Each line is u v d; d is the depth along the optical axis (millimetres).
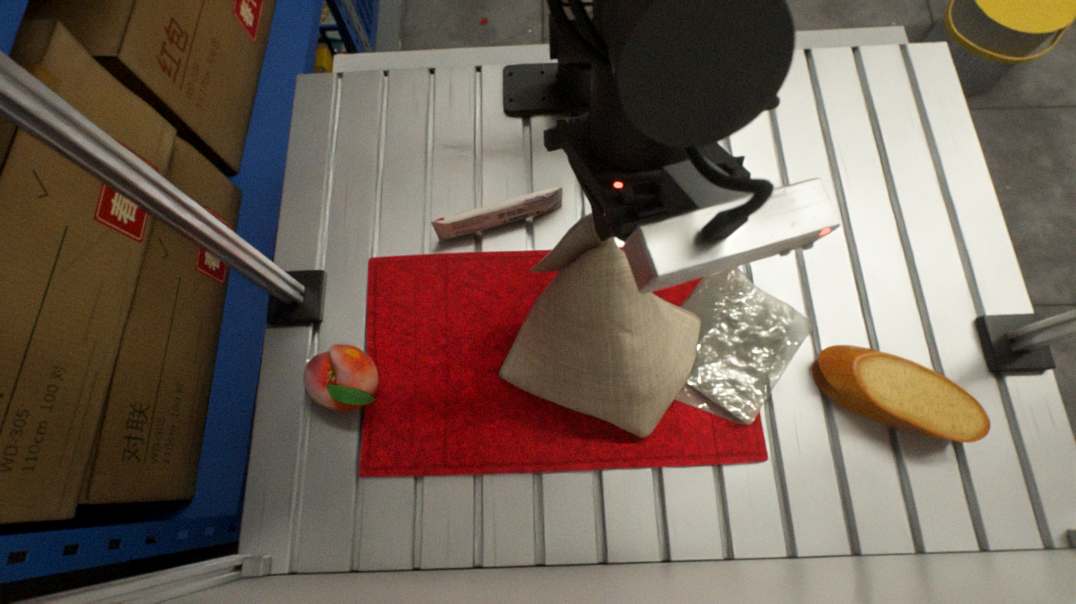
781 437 552
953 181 632
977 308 594
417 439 558
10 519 502
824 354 552
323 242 644
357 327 601
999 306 586
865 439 549
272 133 920
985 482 533
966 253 607
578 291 442
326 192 659
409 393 573
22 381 511
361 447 557
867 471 540
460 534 533
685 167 257
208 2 814
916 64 683
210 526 676
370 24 1568
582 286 435
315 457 560
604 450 549
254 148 912
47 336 535
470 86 693
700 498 537
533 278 608
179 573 430
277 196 883
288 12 998
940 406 517
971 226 615
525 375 548
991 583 373
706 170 217
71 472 564
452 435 558
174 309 717
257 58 945
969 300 589
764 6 163
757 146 654
